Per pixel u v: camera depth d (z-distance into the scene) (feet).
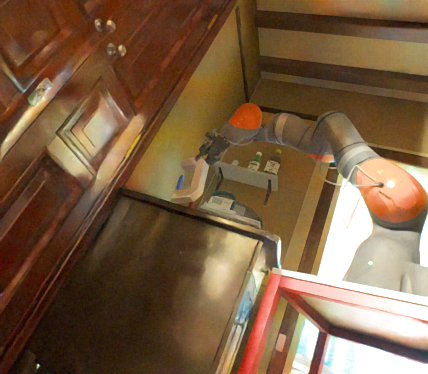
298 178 7.318
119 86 3.977
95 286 3.802
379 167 3.321
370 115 7.886
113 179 4.296
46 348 3.529
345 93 8.366
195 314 3.462
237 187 7.453
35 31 2.839
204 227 3.965
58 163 3.395
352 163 3.742
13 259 3.230
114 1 3.559
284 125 4.556
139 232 4.073
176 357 3.278
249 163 7.360
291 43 7.890
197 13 5.256
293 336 5.715
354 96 8.267
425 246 14.782
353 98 8.239
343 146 3.934
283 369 5.455
